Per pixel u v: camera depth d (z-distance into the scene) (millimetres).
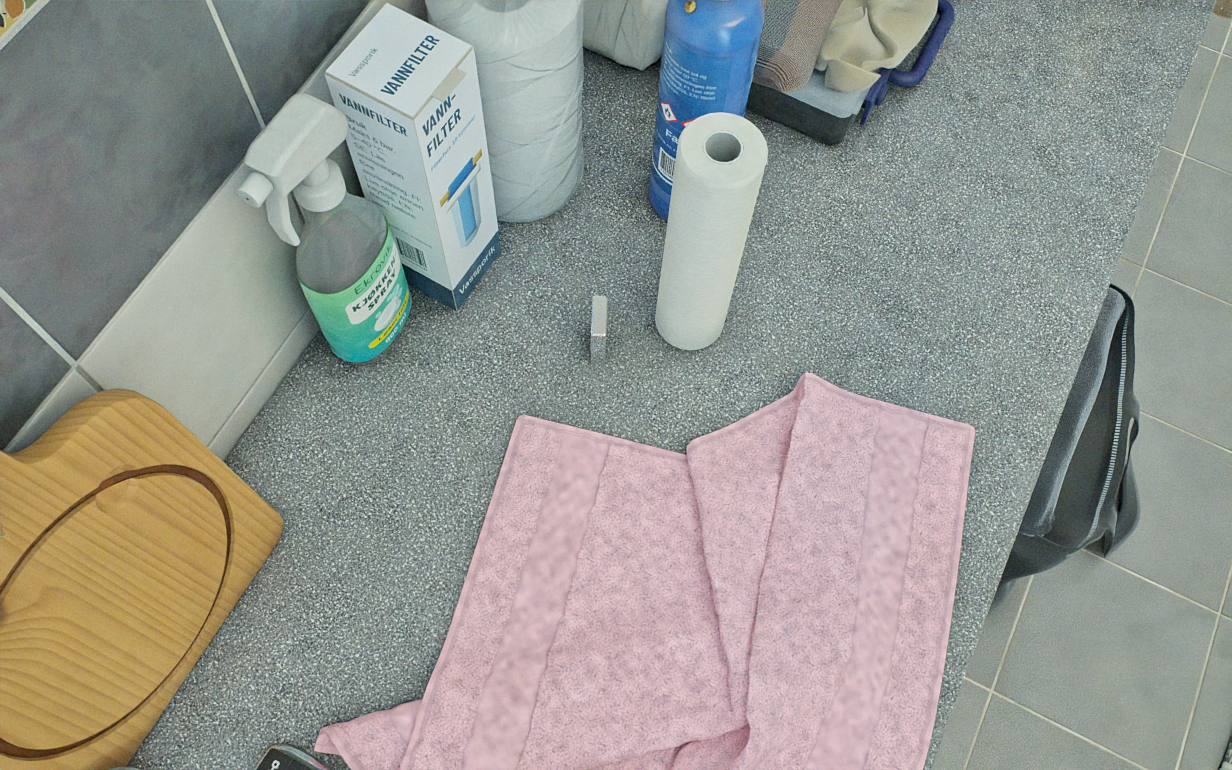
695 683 800
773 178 1015
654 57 1043
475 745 776
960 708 1723
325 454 884
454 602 838
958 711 1721
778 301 960
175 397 773
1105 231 1003
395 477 878
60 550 645
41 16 518
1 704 646
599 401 913
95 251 626
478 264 935
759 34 789
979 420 919
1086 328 960
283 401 902
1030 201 1014
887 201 1009
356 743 777
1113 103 1066
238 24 655
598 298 889
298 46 722
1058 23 1106
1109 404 1770
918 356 942
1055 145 1042
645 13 987
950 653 836
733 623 808
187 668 800
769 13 926
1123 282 2064
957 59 1082
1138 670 1759
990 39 1094
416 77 715
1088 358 1674
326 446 887
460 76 718
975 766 1688
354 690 808
